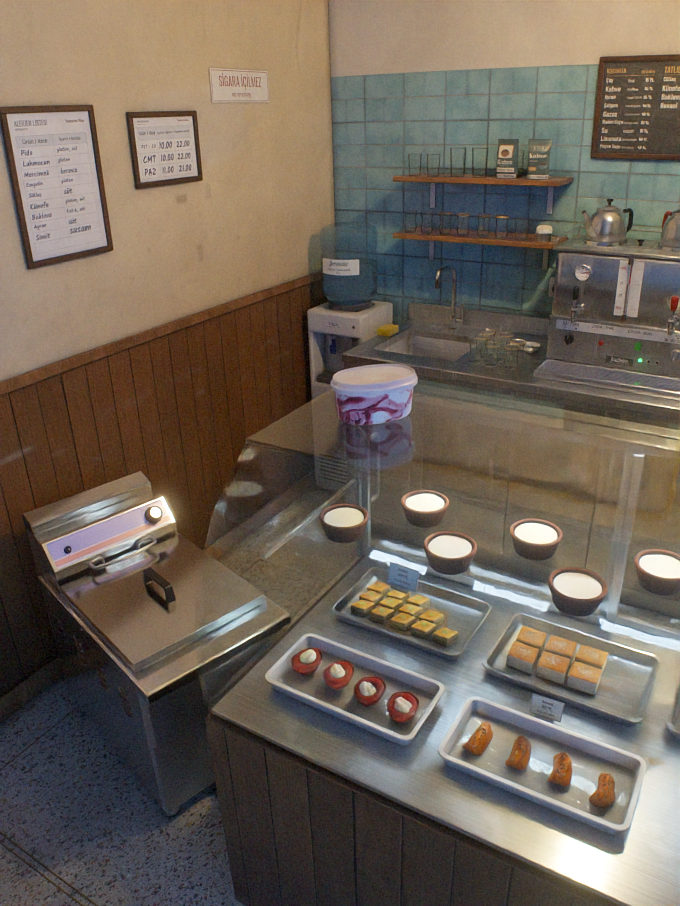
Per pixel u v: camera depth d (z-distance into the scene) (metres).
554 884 1.085
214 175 2.730
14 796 2.084
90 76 2.165
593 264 2.564
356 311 3.512
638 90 2.611
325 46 3.160
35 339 2.199
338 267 3.227
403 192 3.274
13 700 2.379
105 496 2.302
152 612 1.978
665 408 2.389
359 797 1.257
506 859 1.128
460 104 2.985
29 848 1.926
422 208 3.255
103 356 2.430
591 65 2.670
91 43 2.141
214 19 2.554
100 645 1.898
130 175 2.383
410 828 1.215
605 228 2.583
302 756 1.317
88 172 2.230
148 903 1.782
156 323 2.631
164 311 2.653
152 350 2.641
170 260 2.626
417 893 1.281
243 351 3.109
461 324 3.352
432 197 3.201
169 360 2.729
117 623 1.937
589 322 2.651
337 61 3.194
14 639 2.352
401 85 3.085
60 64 2.067
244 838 1.540
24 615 2.370
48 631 2.474
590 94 2.711
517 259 3.115
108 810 2.040
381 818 1.247
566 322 2.696
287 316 3.339
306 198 3.277
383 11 3.000
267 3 2.776
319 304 3.553
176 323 2.702
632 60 2.576
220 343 2.966
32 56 1.985
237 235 2.919
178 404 2.822
